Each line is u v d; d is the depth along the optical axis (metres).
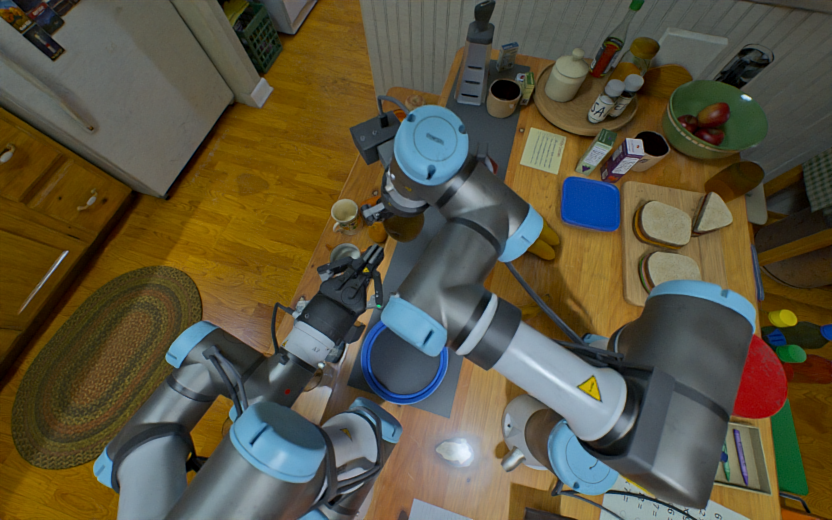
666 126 0.784
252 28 1.792
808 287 1.284
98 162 1.369
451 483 0.551
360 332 0.527
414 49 1.258
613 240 0.728
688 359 0.228
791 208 1.446
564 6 0.981
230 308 1.427
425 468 0.560
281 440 0.208
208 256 1.524
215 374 0.354
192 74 1.553
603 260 0.709
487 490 0.547
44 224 1.261
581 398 0.224
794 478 0.721
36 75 1.036
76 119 1.154
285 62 2.039
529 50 1.134
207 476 0.201
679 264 0.652
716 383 0.219
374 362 0.622
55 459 1.199
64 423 1.246
